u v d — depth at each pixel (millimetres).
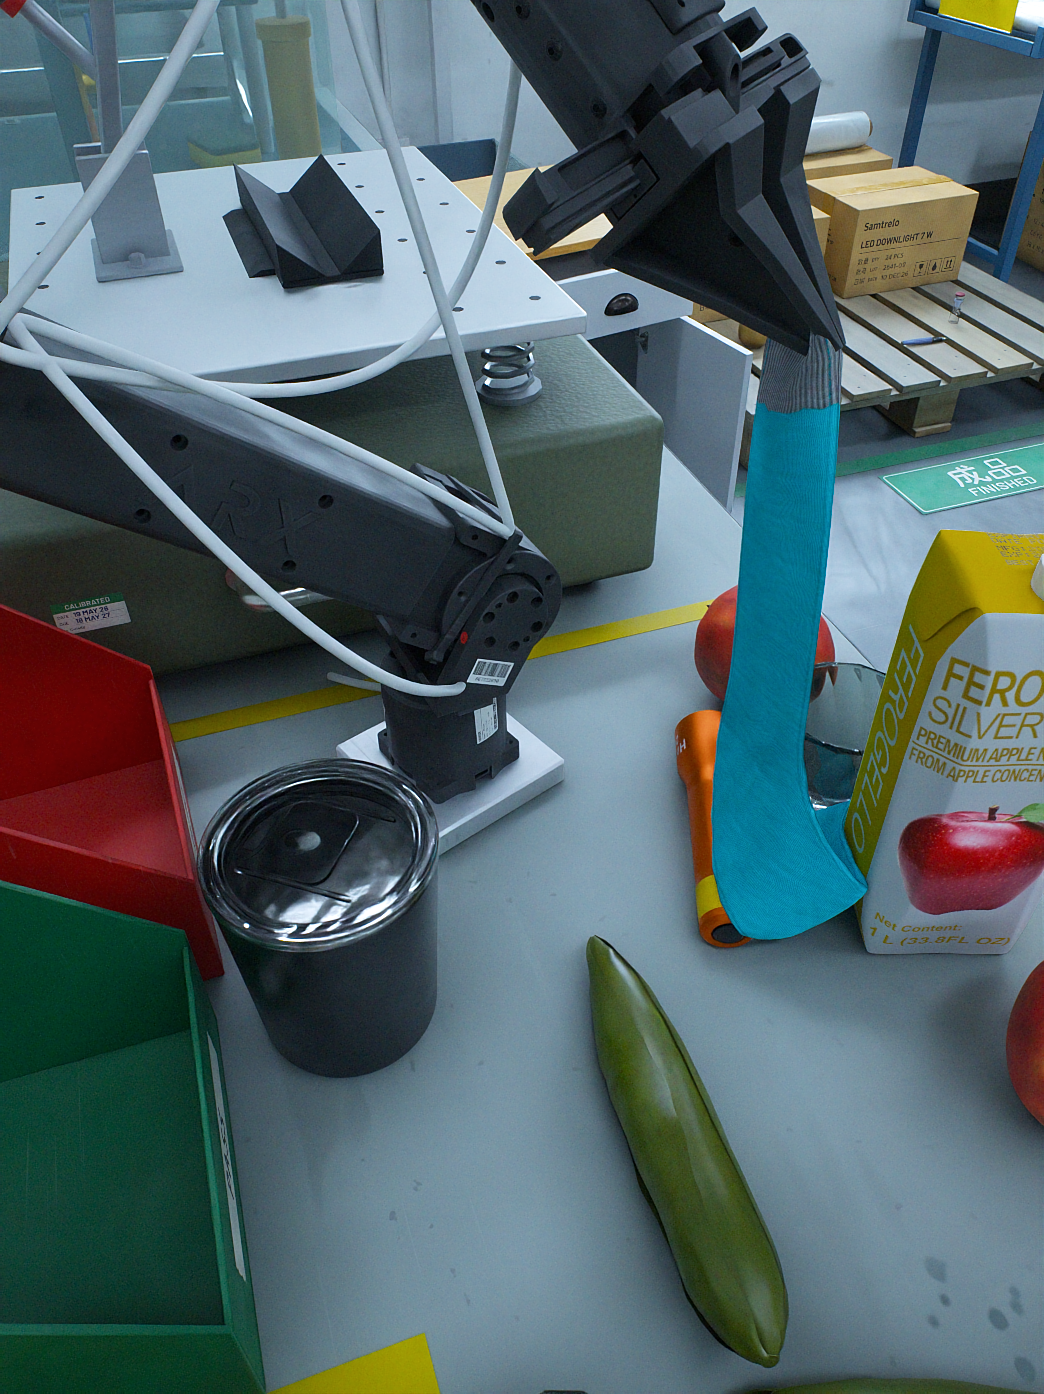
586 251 2100
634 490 628
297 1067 440
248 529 396
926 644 382
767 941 483
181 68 285
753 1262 343
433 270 363
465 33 2767
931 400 2443
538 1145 414
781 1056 441
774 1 2973
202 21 281
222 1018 458
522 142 2984
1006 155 3522
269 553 406
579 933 488
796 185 347
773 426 389
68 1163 407
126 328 572
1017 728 375
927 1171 404
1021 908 442
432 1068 439
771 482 397
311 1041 410
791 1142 413
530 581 475
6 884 370
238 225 687
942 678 374
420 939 397
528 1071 437
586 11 313
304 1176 406
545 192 287
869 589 2040
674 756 573
